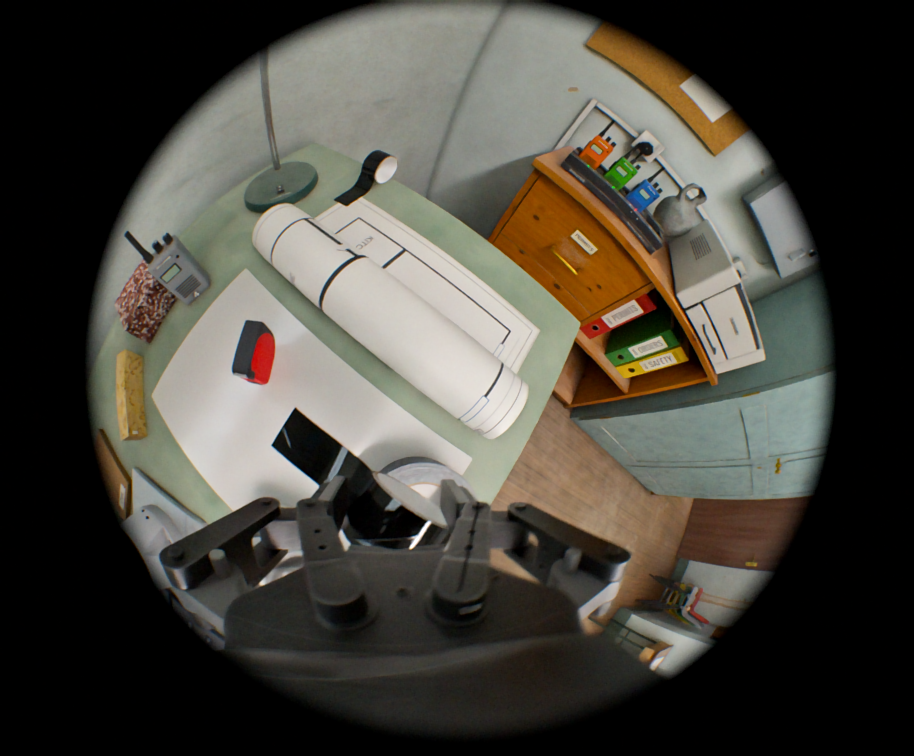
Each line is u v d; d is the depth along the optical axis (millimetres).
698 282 384
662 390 725
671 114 251
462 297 348
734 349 396
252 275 247
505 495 1065
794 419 246
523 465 1133
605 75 266
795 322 239
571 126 493
